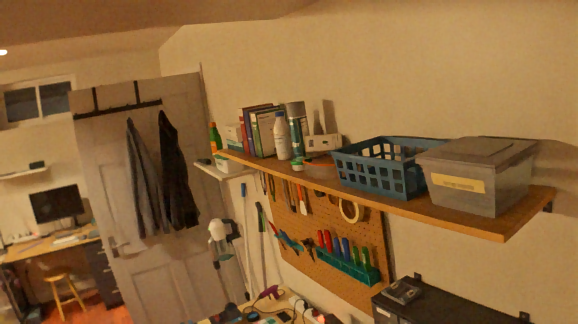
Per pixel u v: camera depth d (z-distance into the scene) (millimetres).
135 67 3455
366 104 1090
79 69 3050
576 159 644
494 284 832
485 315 821
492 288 838
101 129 1919
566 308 685
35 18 637
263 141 1320
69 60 2948
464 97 825
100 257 2635
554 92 661
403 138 949
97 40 2373
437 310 878
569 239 671
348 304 1394
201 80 2337
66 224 2776
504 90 745
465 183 628
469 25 782
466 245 885
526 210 607
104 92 1934
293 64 1375
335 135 1174
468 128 830
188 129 2321
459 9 794
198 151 2365
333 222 1302
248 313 1568
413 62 924
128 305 1926
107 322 2445
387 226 1112
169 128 2152
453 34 819
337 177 981
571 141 648
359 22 1053
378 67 1024
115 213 1951
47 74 2822
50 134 2837
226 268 2454
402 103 978
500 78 747
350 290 1307
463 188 635
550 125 677
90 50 2714
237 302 2486
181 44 2718
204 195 2390
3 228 2418
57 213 2710
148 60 3550
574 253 664
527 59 694
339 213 1259
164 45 3304
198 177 2364
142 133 2102
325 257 1341
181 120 2292
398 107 991
